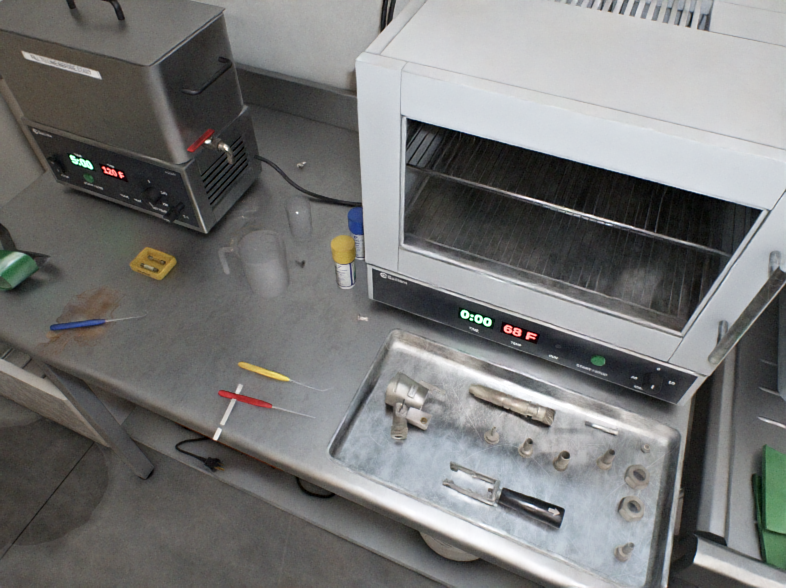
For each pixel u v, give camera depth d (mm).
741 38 605
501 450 734
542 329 759
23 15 820
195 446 1460
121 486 1617
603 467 716
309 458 731
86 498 1595
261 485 1398
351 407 745
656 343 691
